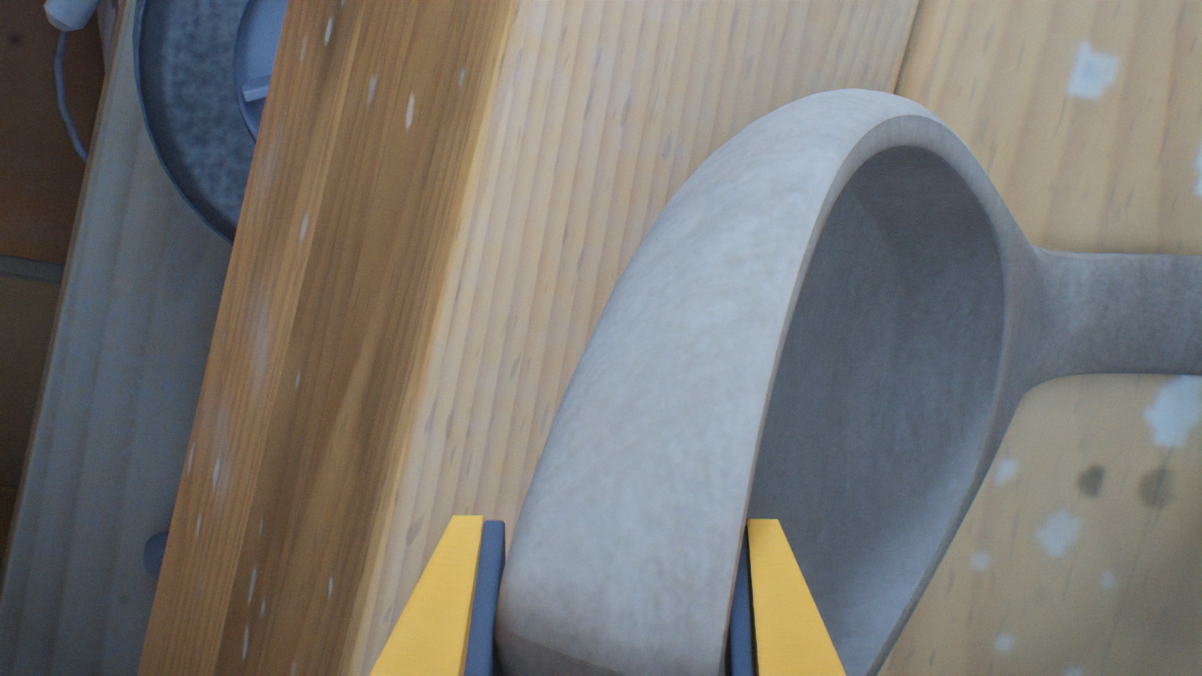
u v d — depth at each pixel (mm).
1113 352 333
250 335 451
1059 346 328
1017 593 343
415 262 335
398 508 325
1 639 820
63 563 817
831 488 311
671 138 319
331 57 425
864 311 311
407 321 334
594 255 321
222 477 452
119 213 792
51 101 1193
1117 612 347
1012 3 322
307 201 423
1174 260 332
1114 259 330
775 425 299
